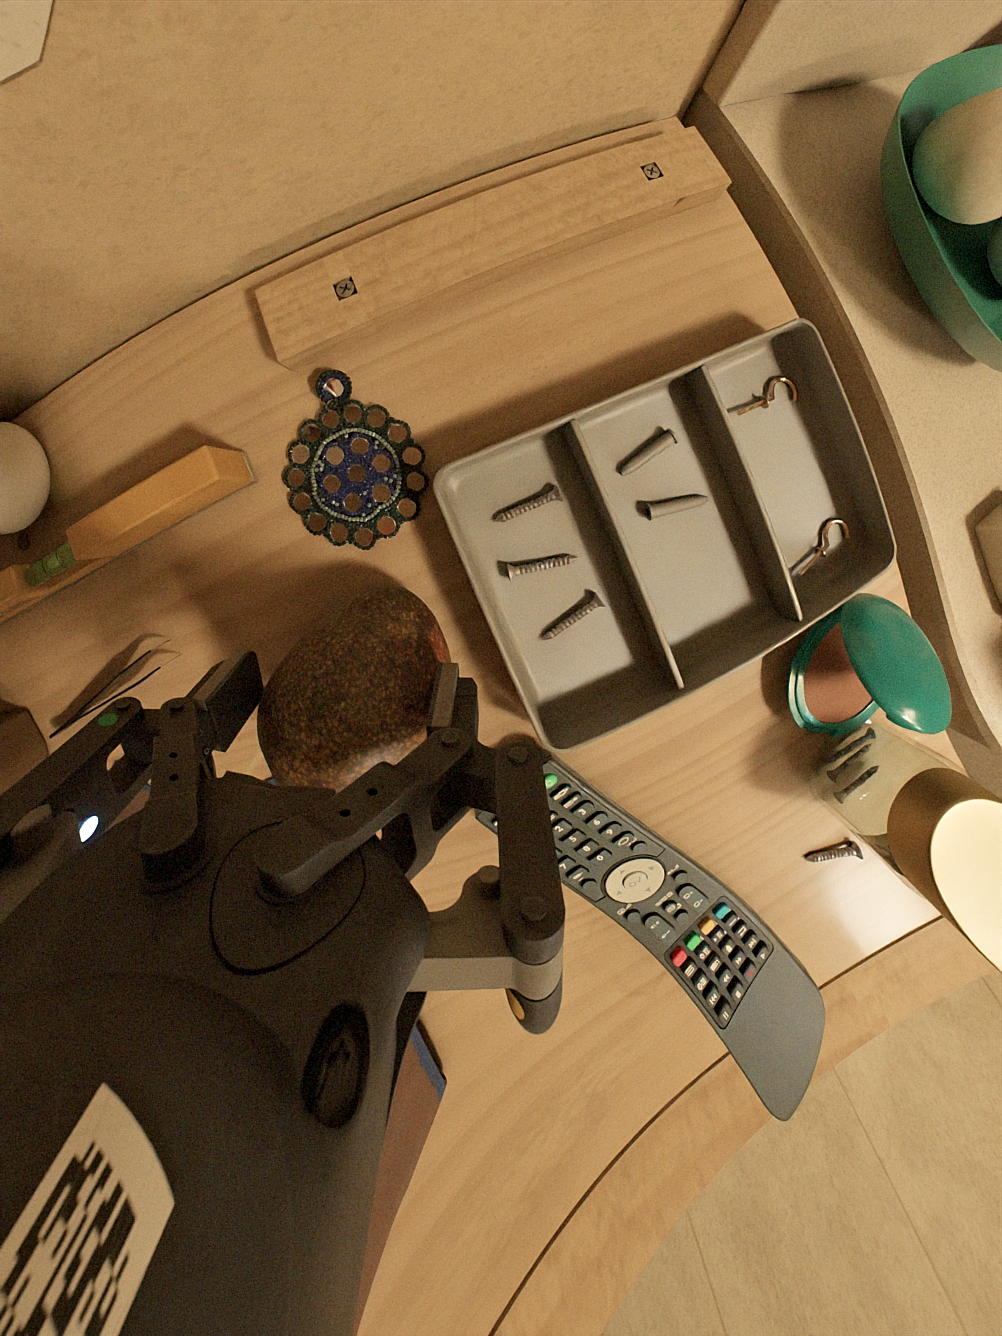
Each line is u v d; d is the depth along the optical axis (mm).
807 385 230
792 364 234
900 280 239
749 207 268
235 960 60
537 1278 177
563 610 216
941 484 222
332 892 71
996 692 205
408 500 223
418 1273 176
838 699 201
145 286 217
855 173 248
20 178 121
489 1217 178
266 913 66
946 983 193
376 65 164
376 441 226
